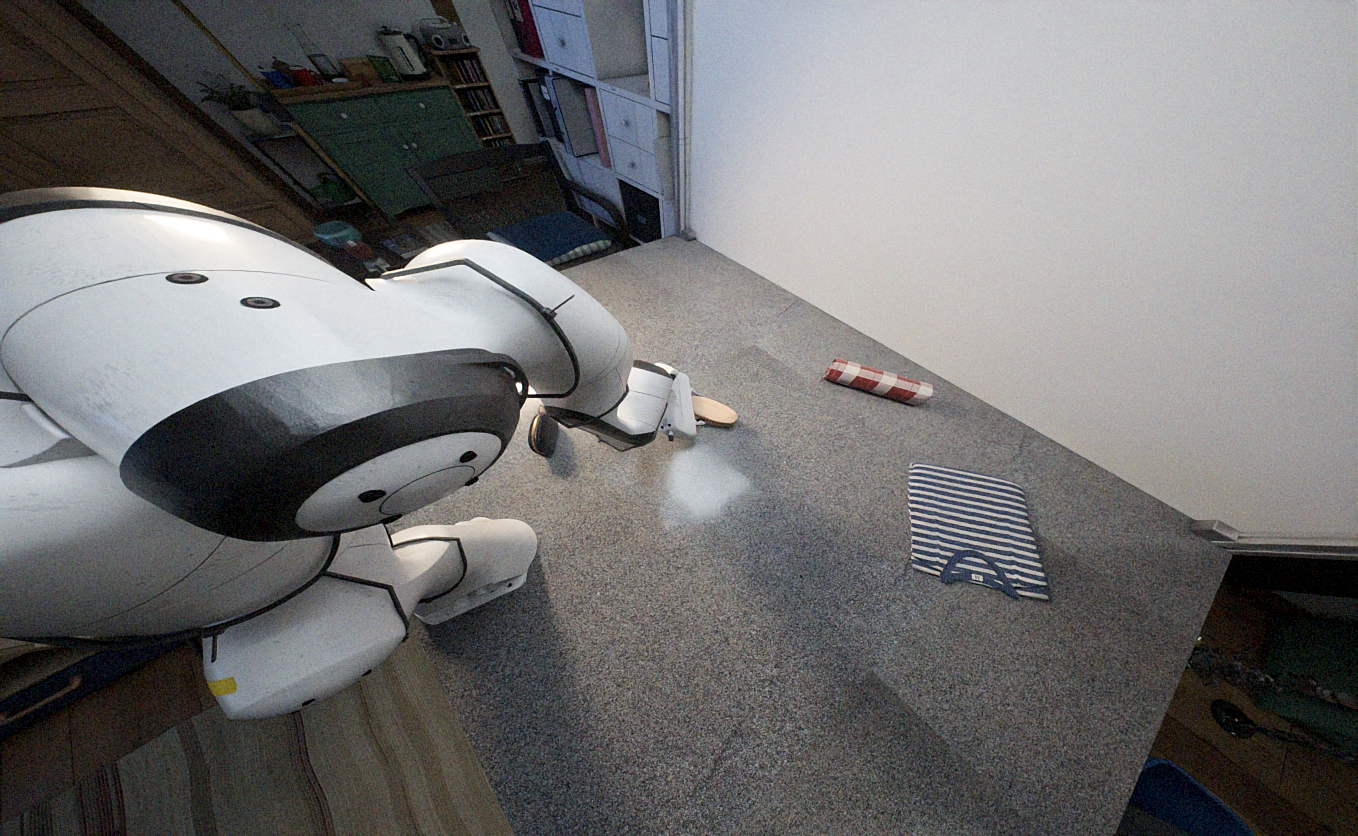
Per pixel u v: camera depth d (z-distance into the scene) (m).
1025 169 0.512
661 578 0.583
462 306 0.162
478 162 1.589
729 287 1.053
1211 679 1.075
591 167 1.656
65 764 0.924
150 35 1.637
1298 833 0.944
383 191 2.337
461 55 2.260
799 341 0.929
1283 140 0.362
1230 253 0.434
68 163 1.515
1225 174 0.399
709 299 1.016
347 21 1.919
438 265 0.152
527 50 1.378
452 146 2.361
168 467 0.085
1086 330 0.594
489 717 0.475
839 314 0.972
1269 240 0.408
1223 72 0.359
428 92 2.086
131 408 0.088
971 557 0.619
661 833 0.421
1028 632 0.560
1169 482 0.668
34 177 1.493
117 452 0.090
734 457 0.720
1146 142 0.422
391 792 0.916
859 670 0.522
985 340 0.730
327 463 0.095
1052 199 0.513
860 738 0.478
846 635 0.547
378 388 0.106
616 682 0.502
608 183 1.653
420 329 0.138
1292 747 1.047
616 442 0.474
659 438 0.739
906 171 0.620
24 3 1.225
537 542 0.608
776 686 0.507
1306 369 0.455
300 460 0.092
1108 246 0.506
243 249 0.124
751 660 0.523
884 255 0.758
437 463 0.120
